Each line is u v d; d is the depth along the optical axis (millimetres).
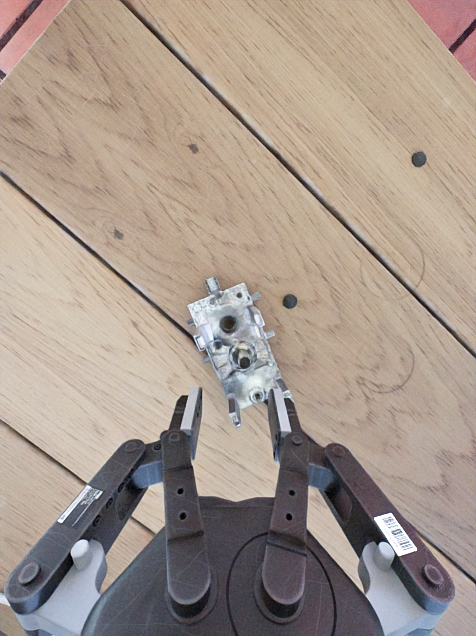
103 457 258
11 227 233
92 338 246
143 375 253
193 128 234
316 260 253
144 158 234
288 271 252
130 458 120
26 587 79
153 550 90
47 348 245
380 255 257
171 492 101
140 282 244
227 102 236
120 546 268
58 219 236
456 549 294
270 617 76
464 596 300
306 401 266
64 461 256
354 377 267
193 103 232
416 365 269
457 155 251
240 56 231
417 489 283
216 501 106
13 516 258
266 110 236
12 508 257
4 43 882
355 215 250
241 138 238
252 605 78
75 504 101
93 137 230
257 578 83
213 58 229
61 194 233
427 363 270
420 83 242
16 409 248
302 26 231
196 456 264
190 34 226
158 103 231
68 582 86
